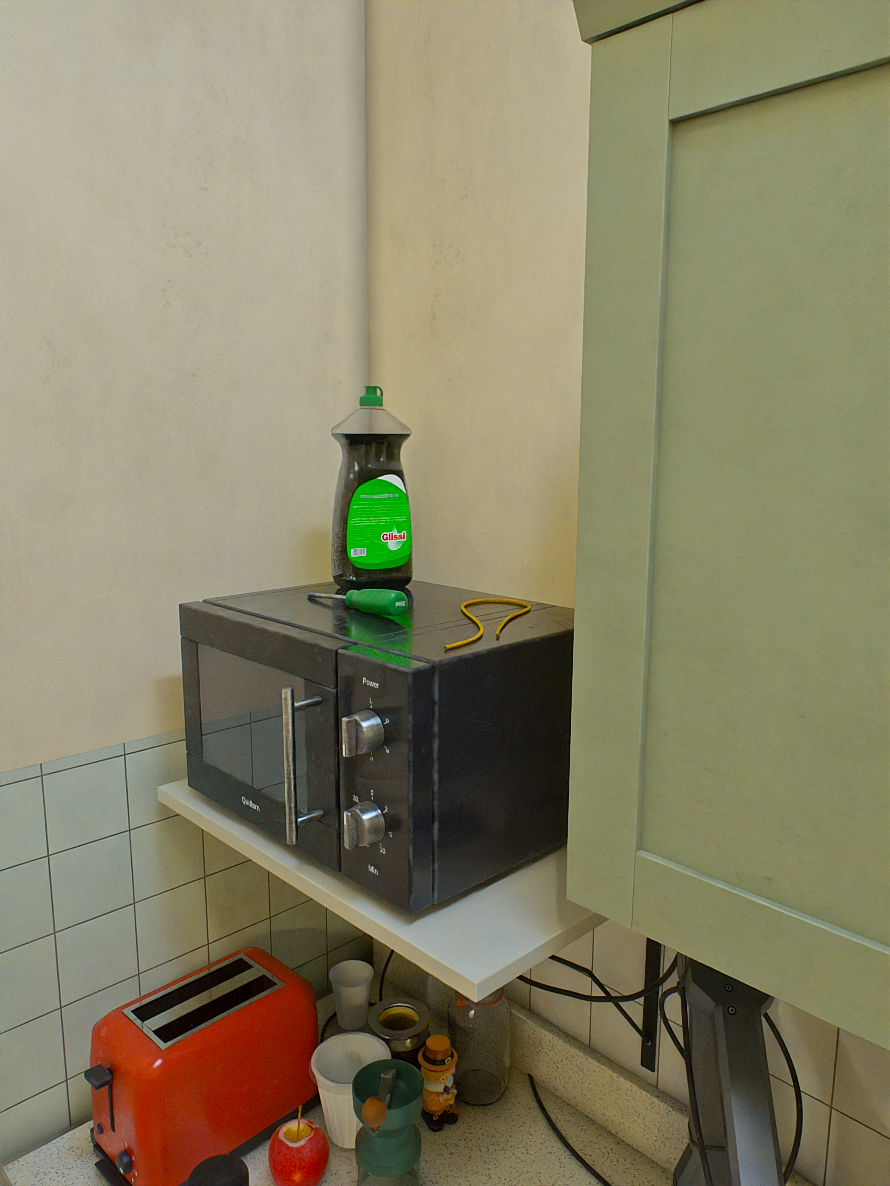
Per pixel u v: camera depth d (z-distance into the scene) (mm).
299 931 1440
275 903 1399
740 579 641
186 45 1123
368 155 1329
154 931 1257
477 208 1187
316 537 1362
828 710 605
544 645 935
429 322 1279
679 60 618
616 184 666
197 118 1145
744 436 625
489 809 908
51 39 1014
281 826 1001
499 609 1074
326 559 1381
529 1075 1283
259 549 1295
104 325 1098
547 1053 1255
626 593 704
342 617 1025
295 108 1241
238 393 1238
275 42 1207
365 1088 1092
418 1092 1083
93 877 1182
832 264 568
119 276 1103
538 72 1090
